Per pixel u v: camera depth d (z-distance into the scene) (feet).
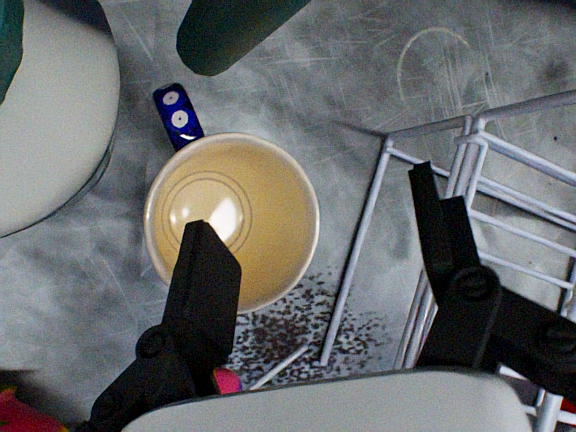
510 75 1.418
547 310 0.394
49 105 0.493
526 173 1.454
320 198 1.246
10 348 1.036
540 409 0.655
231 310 0.592
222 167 1.099
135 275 1.111
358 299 1.295
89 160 0.589
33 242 1.040
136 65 1.089
